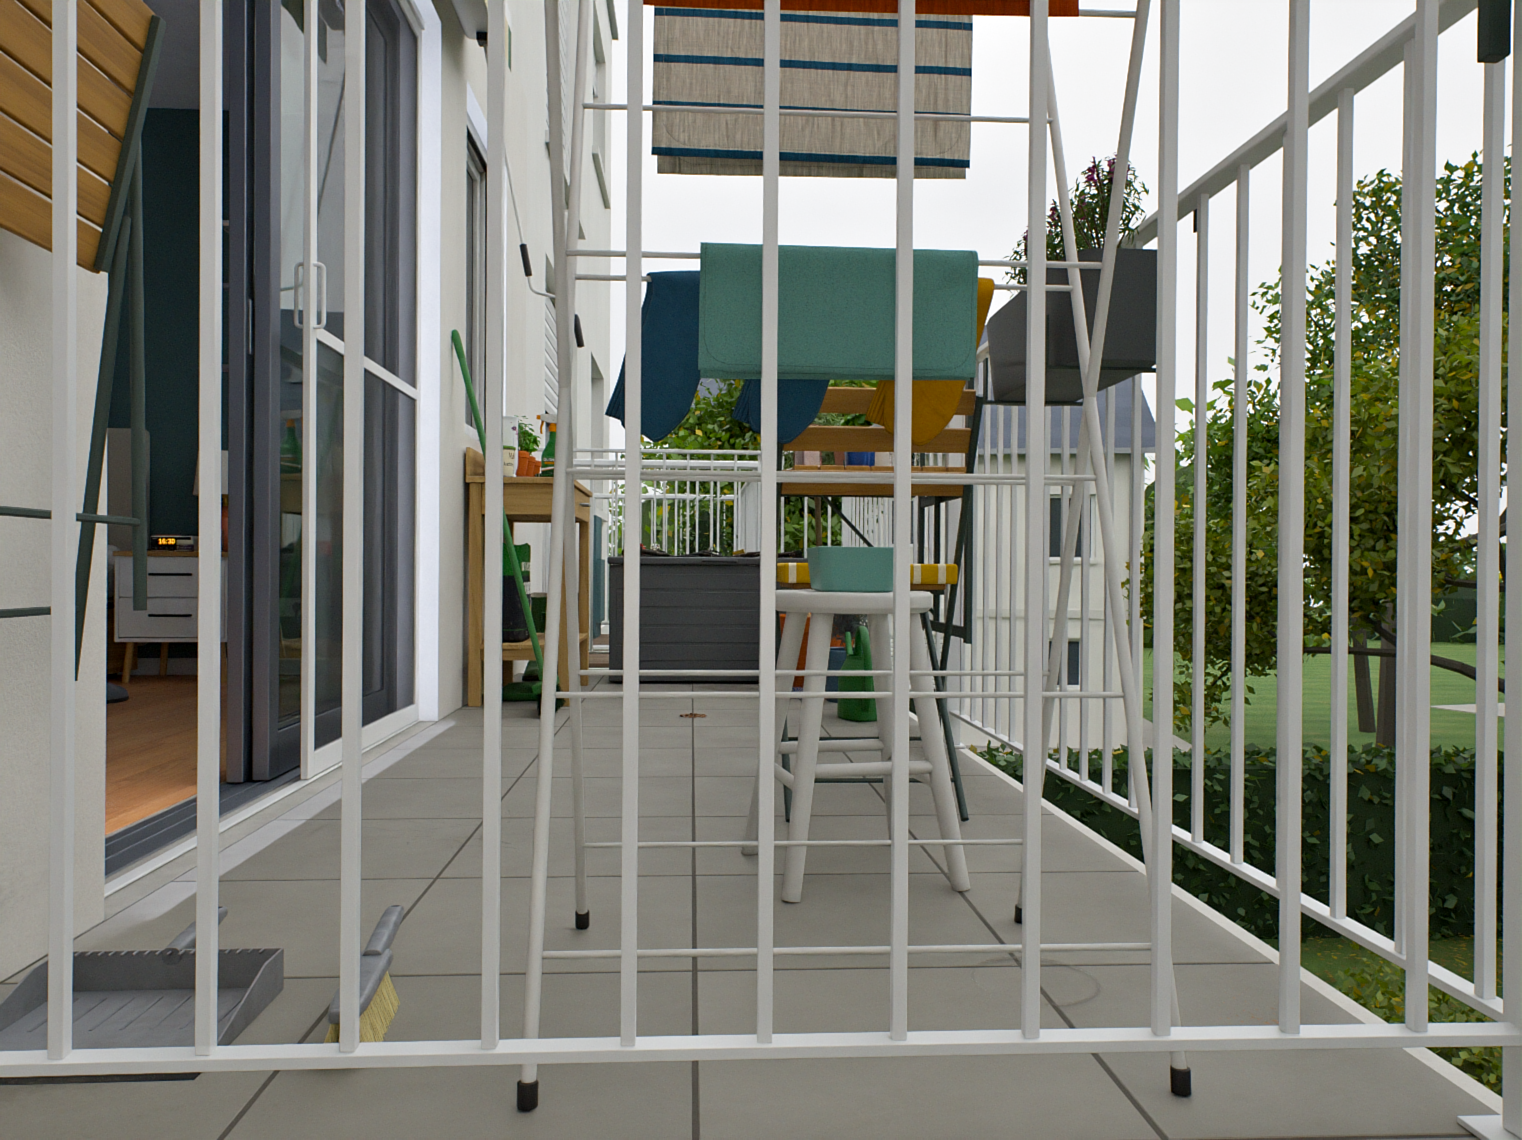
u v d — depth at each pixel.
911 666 1.645
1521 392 0.909
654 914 1.492
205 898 0.835
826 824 2.026
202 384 0.834
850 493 2.112
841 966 1.301
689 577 4.474
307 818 2.047
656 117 1.386
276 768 2.410
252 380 2.376
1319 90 1.205
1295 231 0.887
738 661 4.490
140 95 1.277
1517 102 0.917
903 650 0.868
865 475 1.177
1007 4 1.030
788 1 1.018
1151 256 1.496
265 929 1.421
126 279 4.719
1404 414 1.078
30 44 1.092
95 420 1.299
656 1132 0.916
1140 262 1.496
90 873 1.421
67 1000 0.834
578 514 3.982
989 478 1.186
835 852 1.826
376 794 2.267
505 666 4.362
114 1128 0.919
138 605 1.324
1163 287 0.880
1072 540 1.281
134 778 2.421
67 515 0.828
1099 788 1.889
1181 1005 1.194
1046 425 2.173
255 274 2.360
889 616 3.886
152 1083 0.999
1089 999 1.208
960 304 1.152
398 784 2.372
